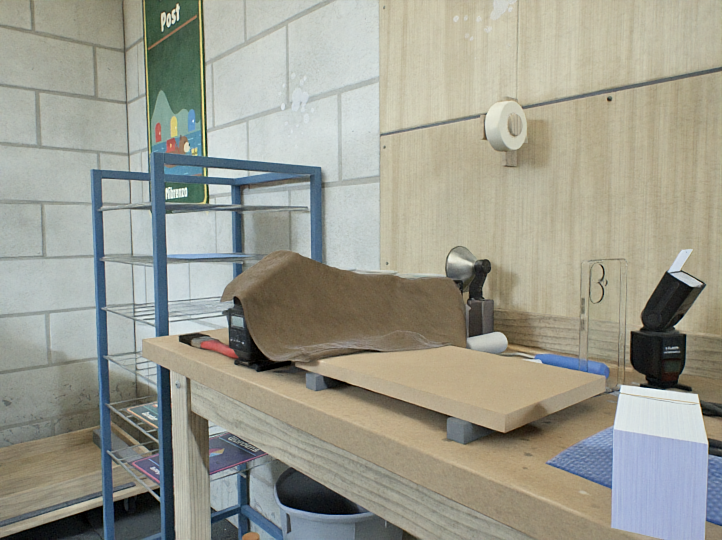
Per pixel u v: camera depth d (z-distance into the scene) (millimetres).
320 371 725
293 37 1501
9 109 2187
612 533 390
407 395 606
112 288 2473
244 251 1760
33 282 2270
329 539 1018
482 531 536
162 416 1177
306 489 1238
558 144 942
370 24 1275
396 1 1207
